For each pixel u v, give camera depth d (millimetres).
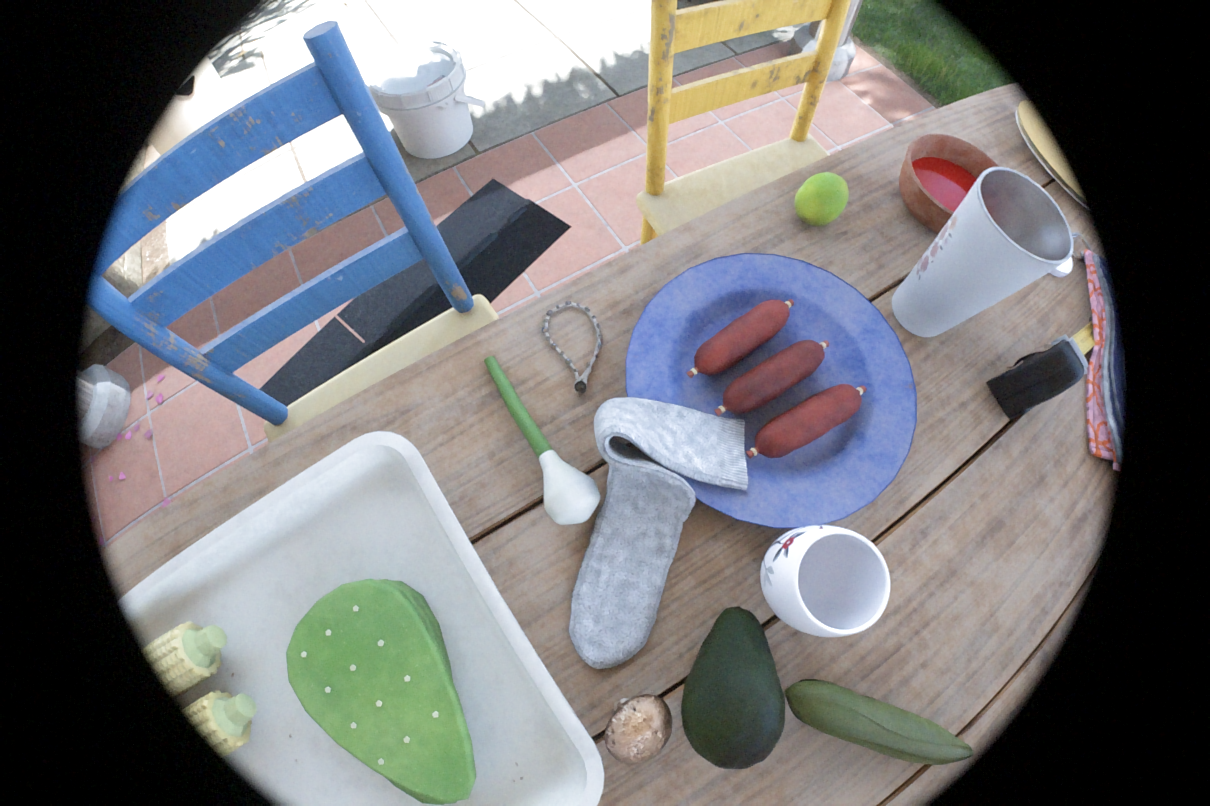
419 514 353
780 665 316
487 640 322
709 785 289
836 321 398
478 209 1403
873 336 389
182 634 285
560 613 331
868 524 350
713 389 386
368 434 348
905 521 350
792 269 411
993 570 334
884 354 383
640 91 1592
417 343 731
